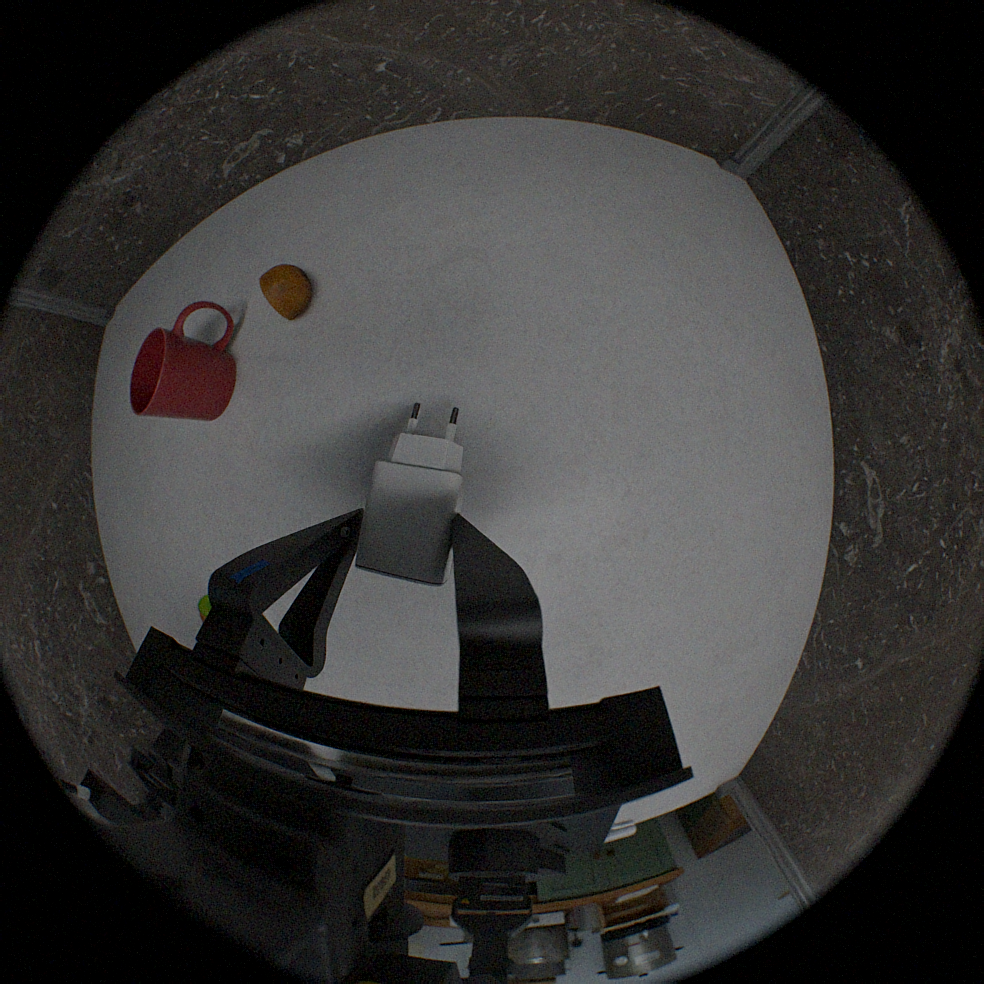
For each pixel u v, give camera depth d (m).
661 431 0.229
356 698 0.262
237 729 0.283
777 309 0.208
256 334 0.220
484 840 0.218
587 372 0.225
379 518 0.120
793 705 0.241
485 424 0.230
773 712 0.274
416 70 0.086
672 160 0.184
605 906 0.378
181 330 0.144
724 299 0.211
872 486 0.161
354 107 0.124
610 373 0.224
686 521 0.237
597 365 0.224
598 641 0.250
